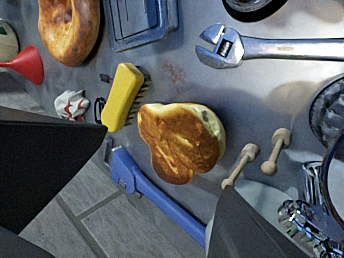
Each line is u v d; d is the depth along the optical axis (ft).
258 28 0.734
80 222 1.254
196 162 0.848
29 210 0.220
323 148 0.705
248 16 0.721
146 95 1.150
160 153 0.997
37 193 0.220
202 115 0.770
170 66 1.003
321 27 0.631
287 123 0.754
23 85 2.246
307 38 0.639
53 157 0.220
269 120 0.790
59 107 1.485
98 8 1.128
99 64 1.338
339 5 0.596
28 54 1.799
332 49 0.606
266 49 0.706
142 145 1.276
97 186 1.521
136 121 1.255
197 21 0.865
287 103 0.738
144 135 1.042
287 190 0.813
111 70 1.280
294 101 0.723
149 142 1.028
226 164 0.951
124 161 1.304
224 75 0.853
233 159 0.923
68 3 1.302
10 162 0.168
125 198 1.527
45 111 2.063
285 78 0.722
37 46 1.813
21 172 0.184
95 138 0.296
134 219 1.405
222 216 0.267
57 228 1.172
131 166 1.307
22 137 0.168
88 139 0.276
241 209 0.226
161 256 1.256
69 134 0.229
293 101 0.725
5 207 0.185
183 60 0.953
